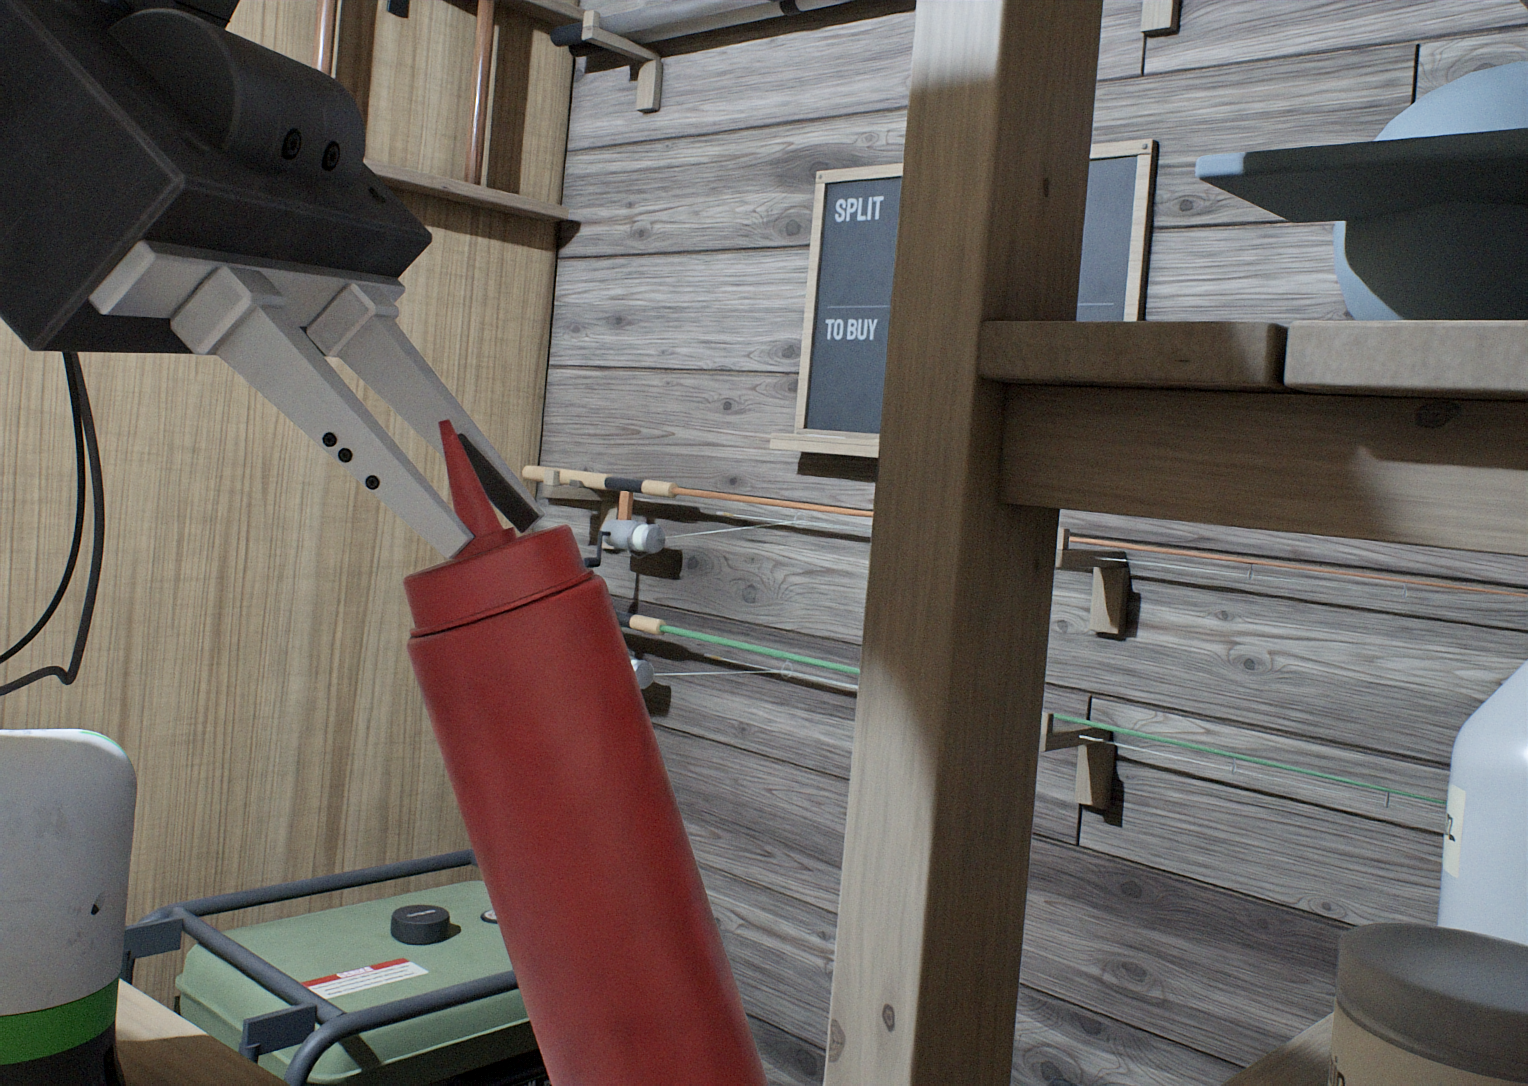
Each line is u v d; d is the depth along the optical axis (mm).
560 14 2337
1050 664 1736
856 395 1961
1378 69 1507
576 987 336
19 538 1828
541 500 2443
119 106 297
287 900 2146
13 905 840
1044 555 498
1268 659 1550
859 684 482
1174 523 1635
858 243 1975
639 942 337
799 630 2019
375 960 1780
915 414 473
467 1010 1714
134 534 1938
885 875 470
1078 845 1701
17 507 1823
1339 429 396
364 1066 1608
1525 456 363
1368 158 503
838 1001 480
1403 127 590
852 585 1958
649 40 2247
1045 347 442
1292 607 1536
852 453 1874
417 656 342
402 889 2299
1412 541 381
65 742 894
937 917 462
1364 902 1467
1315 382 383
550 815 334
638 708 353
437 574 338
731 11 2104
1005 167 464
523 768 333
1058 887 1711
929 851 458
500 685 333
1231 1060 1552
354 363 387
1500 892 740
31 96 299
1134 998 1635
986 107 460
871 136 1982
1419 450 381
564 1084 344
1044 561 498
